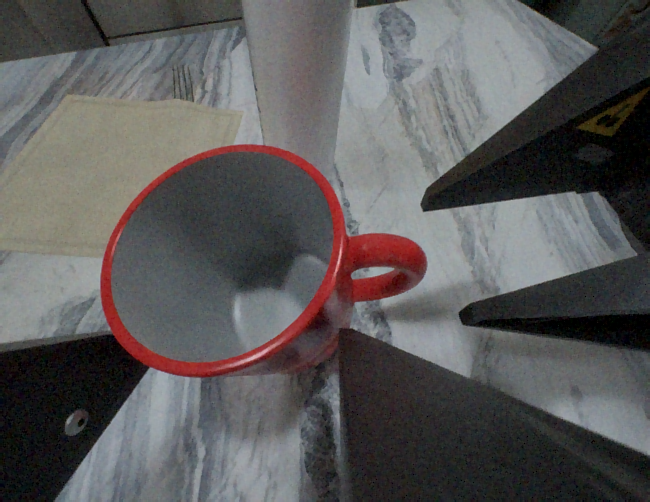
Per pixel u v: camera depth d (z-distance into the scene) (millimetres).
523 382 199
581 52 447
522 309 83
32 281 209
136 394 179
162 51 366
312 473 166
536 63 420
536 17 500
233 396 182
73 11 457
